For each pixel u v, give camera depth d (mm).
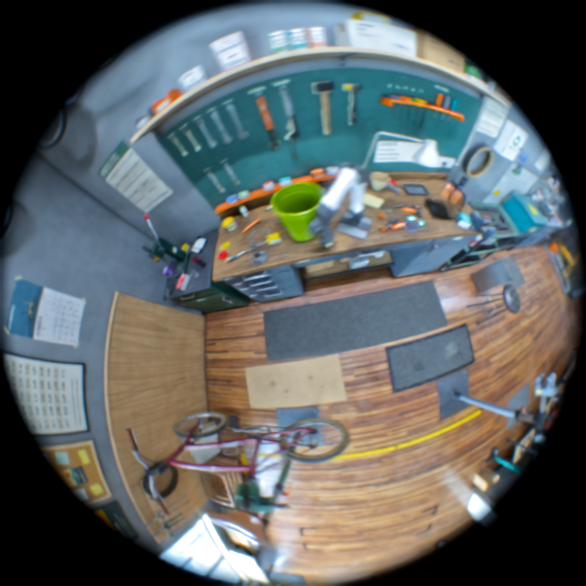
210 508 708
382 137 642
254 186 1001
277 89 402
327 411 1279
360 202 669
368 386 1271
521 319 795
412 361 1225
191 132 526
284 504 282
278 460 1165
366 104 456
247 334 1761
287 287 1394
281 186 976
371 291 1581
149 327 1126
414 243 846
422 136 556
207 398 1590
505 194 682
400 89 312
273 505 279
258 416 1401
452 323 1206
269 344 1656
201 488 824
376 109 473
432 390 1058
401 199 875
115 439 443
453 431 788
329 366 1432
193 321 1750
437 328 1248
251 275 1072
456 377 1004
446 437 792
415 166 803
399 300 1463
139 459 295
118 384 681
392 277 1567
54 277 339
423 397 1065
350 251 875
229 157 747
